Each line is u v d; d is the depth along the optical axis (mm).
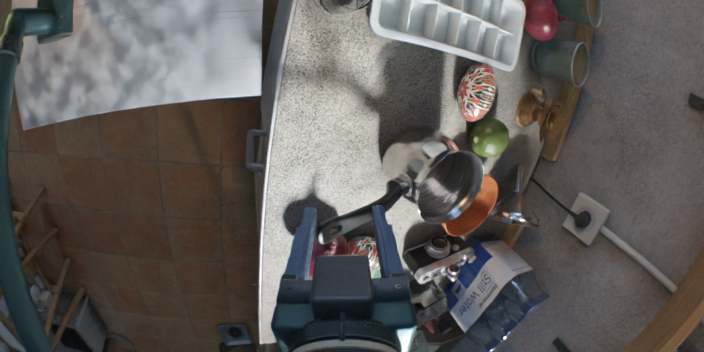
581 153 450
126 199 1071
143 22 222
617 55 346
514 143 468
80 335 956
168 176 1116
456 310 523
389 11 283
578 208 426
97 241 1080
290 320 129
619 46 336
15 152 665
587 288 393
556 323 441
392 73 324
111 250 1137
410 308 135
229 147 1171
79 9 173
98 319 1228
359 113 334
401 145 326
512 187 530
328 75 300
